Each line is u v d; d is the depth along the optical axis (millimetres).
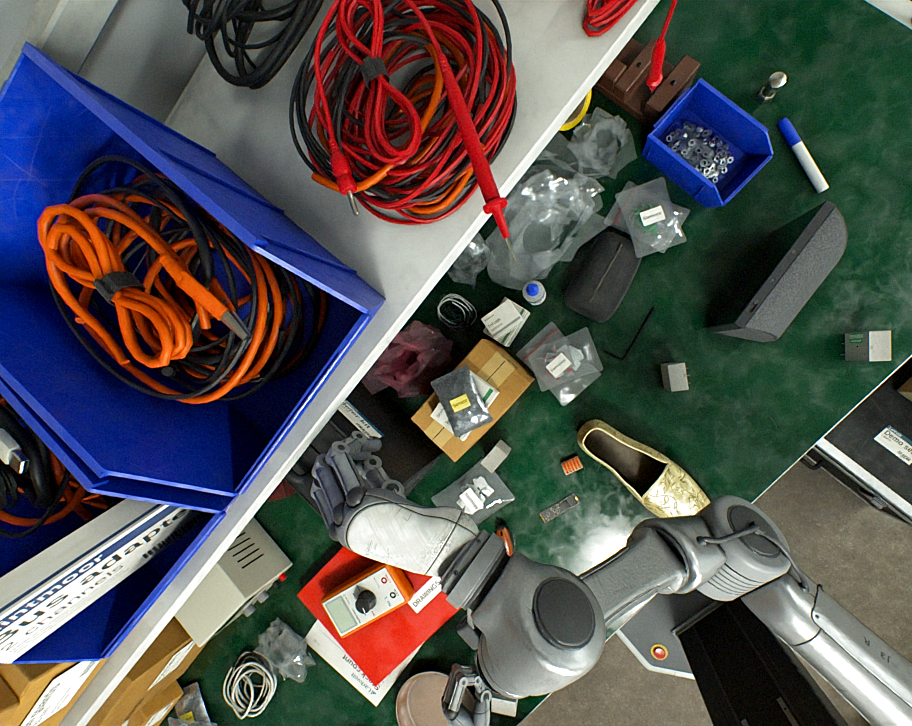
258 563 880
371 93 291
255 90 382
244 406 390
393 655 875
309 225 374
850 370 709
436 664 884
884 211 693
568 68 323
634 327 780
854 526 1405
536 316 818
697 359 759
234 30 371
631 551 473
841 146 703
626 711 1580
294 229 350
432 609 854
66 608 310
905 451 1126
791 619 485
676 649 1292
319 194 371
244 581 829
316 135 370
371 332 364
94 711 459
